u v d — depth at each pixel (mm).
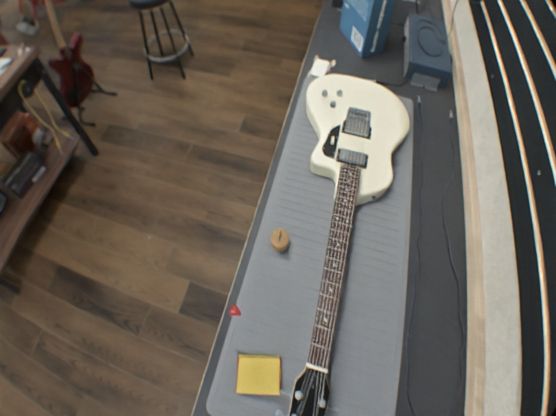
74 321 1437
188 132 2016
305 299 685
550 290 426
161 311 1465
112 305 1478
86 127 2072
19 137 1620
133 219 1711
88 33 2682
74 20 2833
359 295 687
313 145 898
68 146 1740
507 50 692
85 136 1802
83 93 2055
